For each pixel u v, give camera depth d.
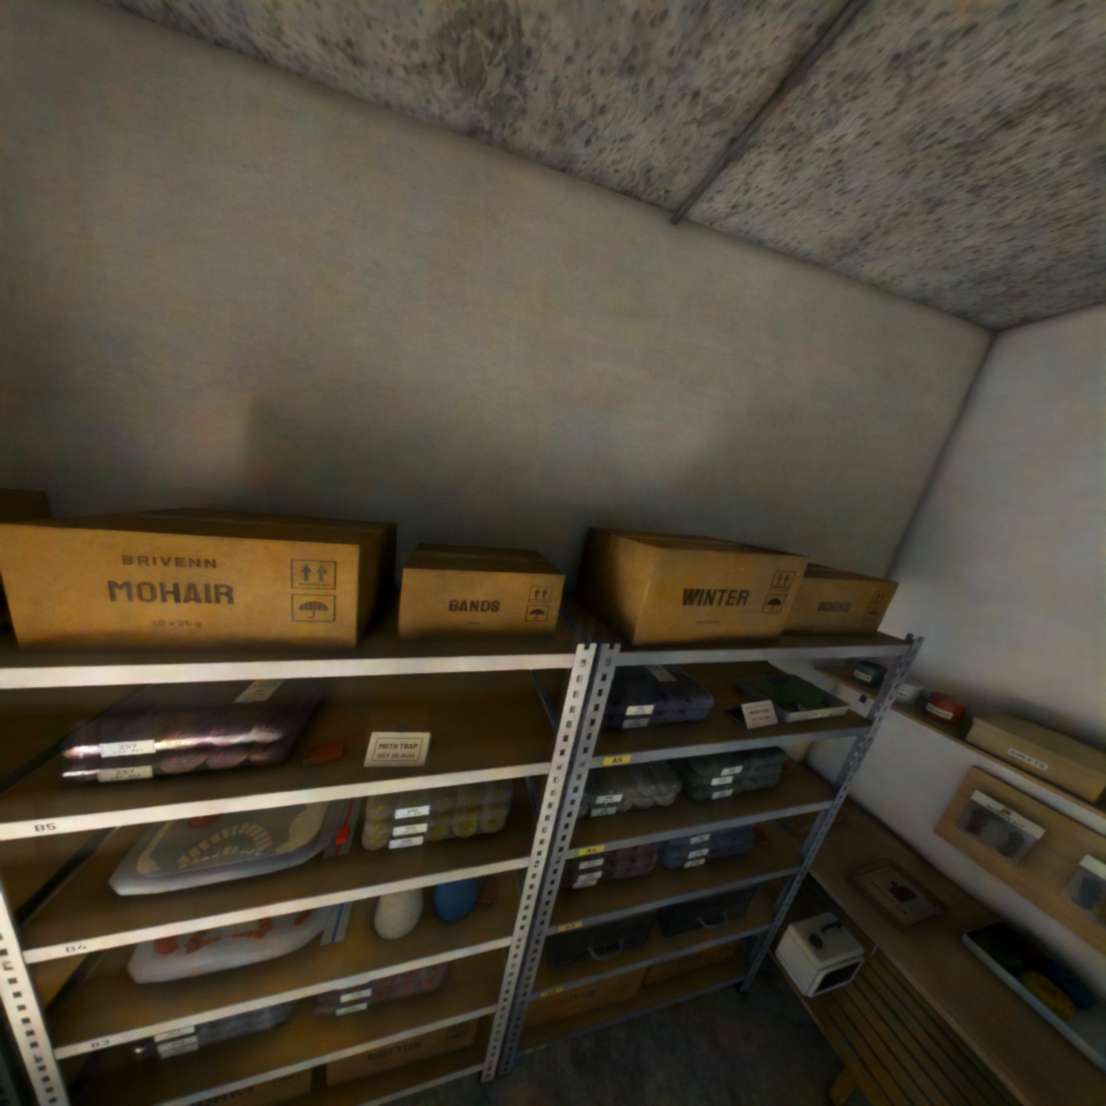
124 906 0.694
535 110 0.711
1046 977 0.977
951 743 1.311
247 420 0.833
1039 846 1.093
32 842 0.788
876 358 1.210
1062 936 1.049
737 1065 1.212
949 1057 1.170
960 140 0.686
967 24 0.530
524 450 1.011
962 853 1.257
